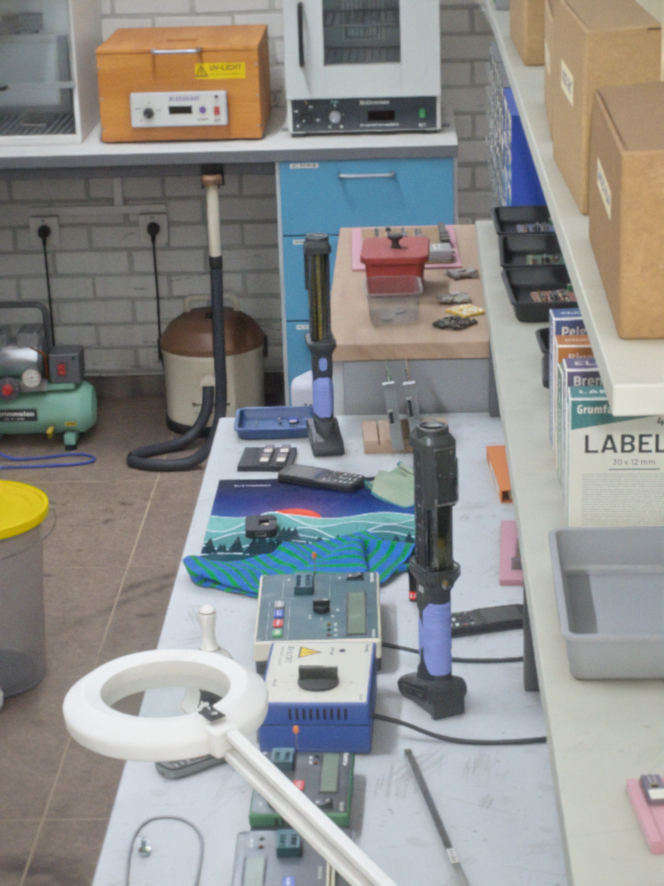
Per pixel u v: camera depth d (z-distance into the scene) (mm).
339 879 1952
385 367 3412
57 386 5596
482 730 2314
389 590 2706
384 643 2496
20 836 3629
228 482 3123
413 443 2266
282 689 2282
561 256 3023
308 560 2779
